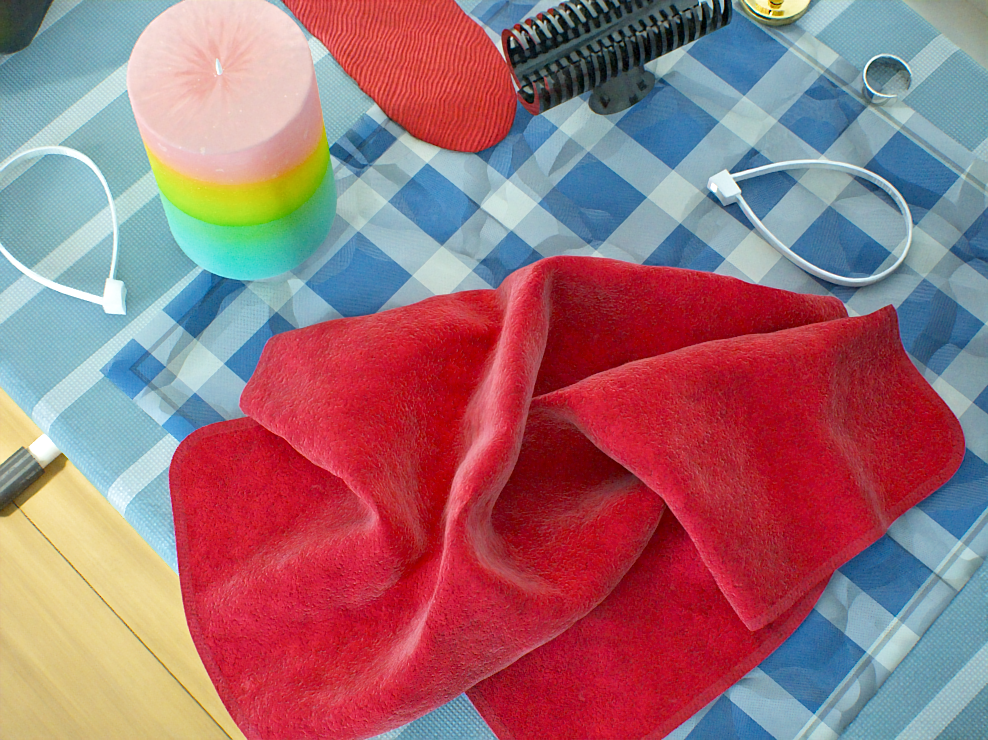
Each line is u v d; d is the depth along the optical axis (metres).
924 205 0.809
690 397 0.744
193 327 0.792
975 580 0.751
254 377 0.773
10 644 1.648
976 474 0.766
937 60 0.835
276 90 0.716
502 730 0.728
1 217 0.811
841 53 0.836
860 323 0.765
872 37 0.839
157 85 0.718
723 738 0.729
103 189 0.815
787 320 0.771
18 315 0.795
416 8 0.843
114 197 0.814
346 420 0.744
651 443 0.728
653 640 0.740
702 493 0.729
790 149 0.819
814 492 0.747
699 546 0.728
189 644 1.647
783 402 0.751
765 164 0.817
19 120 0.827
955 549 0.755
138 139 0.824
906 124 0.823
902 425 0.771
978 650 0.741
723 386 0.748
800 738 0.729
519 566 0.737
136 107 0.714
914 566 0.753
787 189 0.812
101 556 1.676
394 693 0.709
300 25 0.843
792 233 0.805
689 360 0.748
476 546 0.714
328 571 0.734
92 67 0.837
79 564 1.673
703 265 0.800
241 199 0.738
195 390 0.782
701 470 0.734
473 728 0.732
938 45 0.838
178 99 0.715
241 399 0.767
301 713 0.721
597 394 0.735
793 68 0.833
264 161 0.719
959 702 0.734
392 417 0.750
